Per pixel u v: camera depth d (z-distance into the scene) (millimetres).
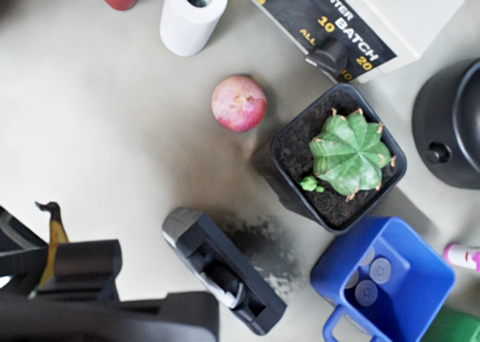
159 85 373
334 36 345
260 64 400
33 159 342
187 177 373
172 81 377
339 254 374
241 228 383
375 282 411
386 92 435
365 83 429
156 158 368
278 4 362
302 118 316
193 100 380
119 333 95
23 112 342
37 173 342
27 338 111
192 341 96
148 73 372
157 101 372
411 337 357
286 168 311
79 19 360
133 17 372
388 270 411
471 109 375
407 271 419
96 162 354
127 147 362
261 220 388
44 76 349
